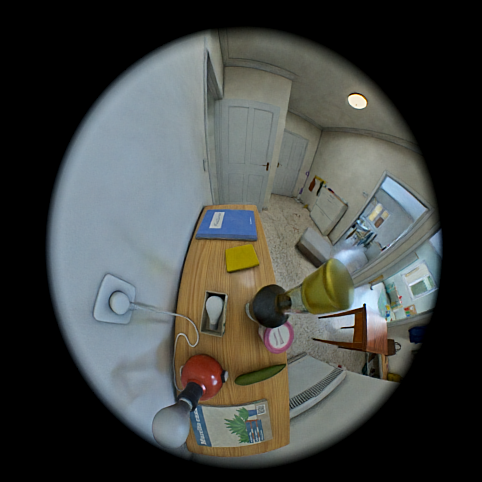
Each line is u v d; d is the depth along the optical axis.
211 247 0.401
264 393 0.093
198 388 0.060
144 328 0.093
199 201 0.522
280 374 0.133
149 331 0.104
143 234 0.140
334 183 1.335
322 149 1.267
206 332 0.185
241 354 0.182
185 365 0.105
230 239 0.430
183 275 0.312
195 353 0.163
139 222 0.124
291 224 1.940
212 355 0.170
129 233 0.097
